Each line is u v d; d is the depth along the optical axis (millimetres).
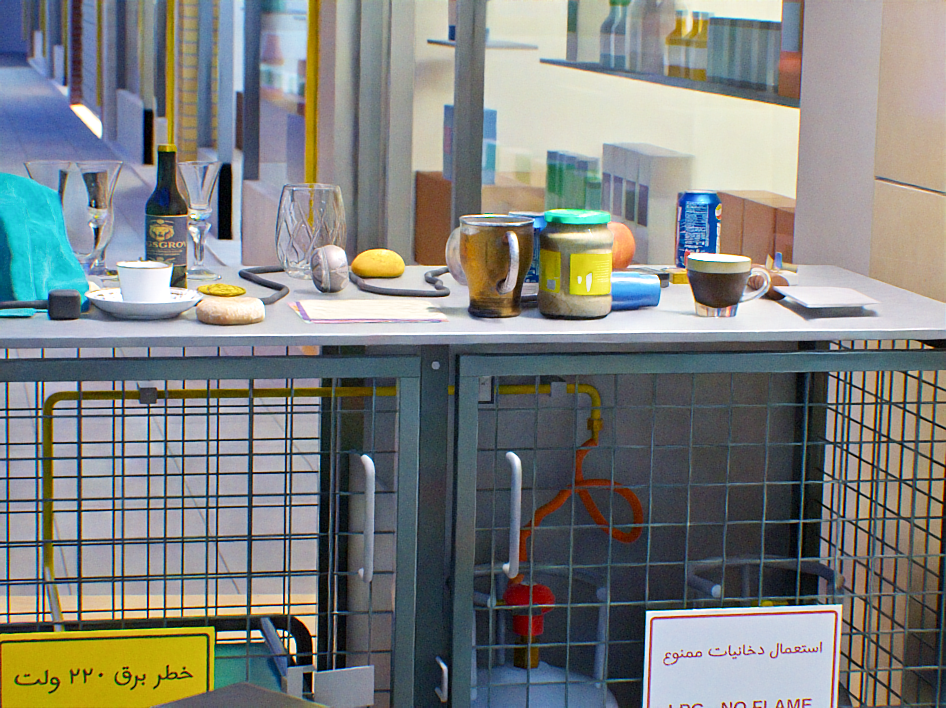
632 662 3679
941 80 3419
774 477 3681
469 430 2903
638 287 3094
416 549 2946
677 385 3623
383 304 3070
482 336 2885
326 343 2845
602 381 3596
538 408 2930
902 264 3565
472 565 2931
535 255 3090
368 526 2852
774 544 3699
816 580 3649
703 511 3665
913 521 3284
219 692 2234
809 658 3046
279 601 5271
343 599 3532
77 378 2789
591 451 3610
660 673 3004
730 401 2980
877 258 3659
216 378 2825
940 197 3428
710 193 3474
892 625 3357
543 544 3617
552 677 3240
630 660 3678
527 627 3234
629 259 3458
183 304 2917
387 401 3528
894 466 3601
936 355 3021
